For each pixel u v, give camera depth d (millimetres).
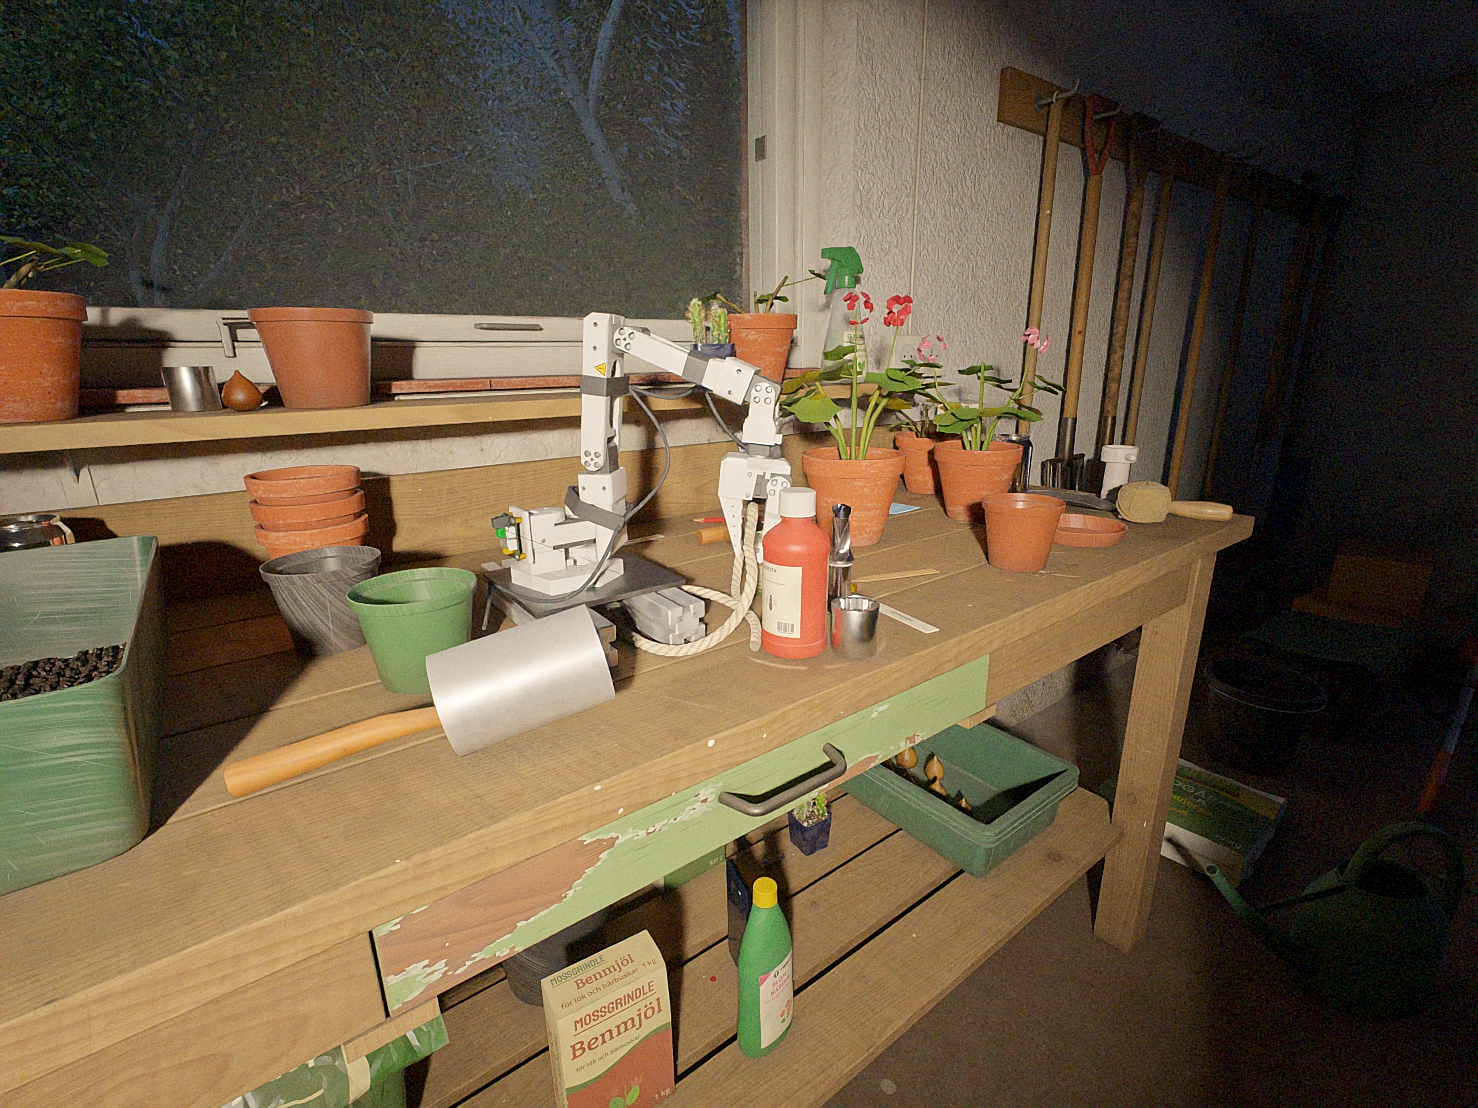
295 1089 632
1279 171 2468
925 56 1321
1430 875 1517
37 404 619
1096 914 1364
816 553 597
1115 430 2137
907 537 1033
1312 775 1881
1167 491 1067
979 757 1432
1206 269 2018
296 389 738
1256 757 1862
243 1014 381
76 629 633
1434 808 1624
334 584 626
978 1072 1117
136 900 355
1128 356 2085
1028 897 1131
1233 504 2922
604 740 497
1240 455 2846
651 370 1216
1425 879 1210
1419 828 1178
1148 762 1226
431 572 624
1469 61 2499
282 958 350
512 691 453
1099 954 1332
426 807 425
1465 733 2074
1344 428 3083
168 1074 365
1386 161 2826
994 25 1431
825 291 1189
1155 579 1031
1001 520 850
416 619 543
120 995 311
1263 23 2151
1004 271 1629
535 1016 939
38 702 339
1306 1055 1137
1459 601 2890
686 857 559
